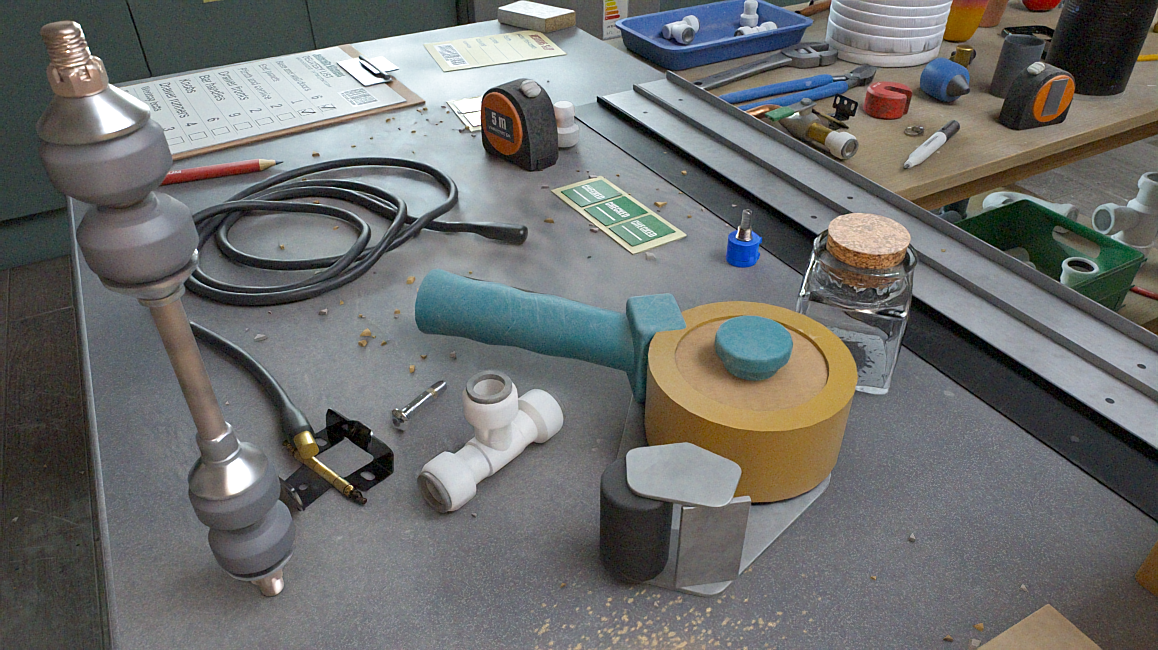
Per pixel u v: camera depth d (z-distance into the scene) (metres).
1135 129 1.080
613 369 0.492
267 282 0.574
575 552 0.384
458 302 0.476
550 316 0.461
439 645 0.346
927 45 1.114
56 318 1.916
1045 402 0.461
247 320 0.537
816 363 0.412
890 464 0.426
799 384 0.399
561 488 0.416
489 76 0.902
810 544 0.386
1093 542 0.384
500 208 0.657
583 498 0.410
